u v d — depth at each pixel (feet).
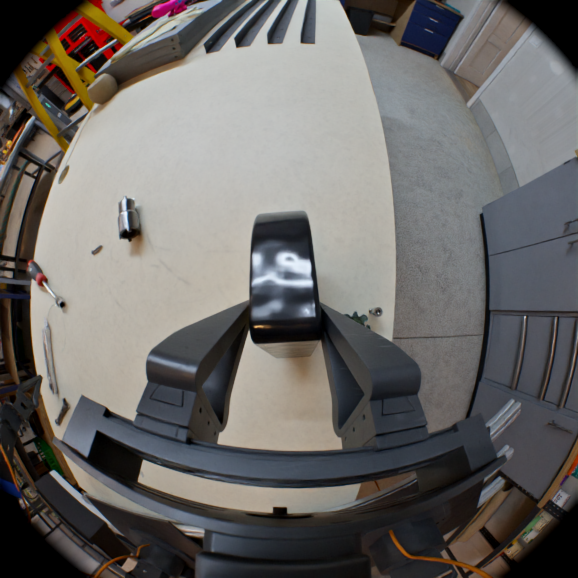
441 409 3.196
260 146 0.818
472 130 3.580
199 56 0.886
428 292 3.325
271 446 0.747
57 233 0.804
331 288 0.783
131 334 0.772
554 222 1.373
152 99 0.855
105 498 0.679
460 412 3.182
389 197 0.804
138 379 0.760
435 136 3.527
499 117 2.620
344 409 0.294
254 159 0.814
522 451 1.249
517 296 2.284
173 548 0.536
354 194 0.804
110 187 0.815
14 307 2.686
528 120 1.695
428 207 3.414
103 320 0.775
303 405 0.759
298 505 0.722
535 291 1.876
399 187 3.432
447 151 3.505
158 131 0.832
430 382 3.234
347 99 0.839
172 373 0.188
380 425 0.176
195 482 0.728
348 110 0.833
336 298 0.781
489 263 3.031
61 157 2.678
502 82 1.782
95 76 0.617
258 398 0.760
